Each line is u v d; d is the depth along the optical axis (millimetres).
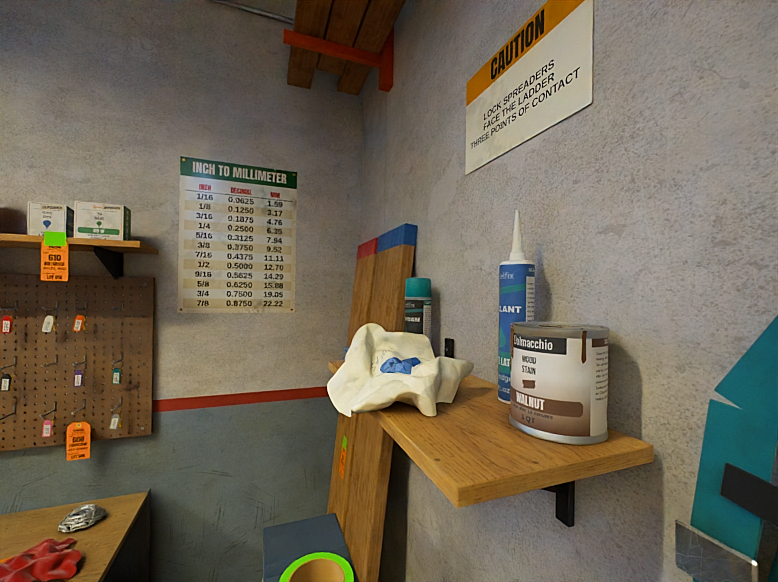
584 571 462
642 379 396
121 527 1023
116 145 1196
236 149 1331
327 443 1458
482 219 686
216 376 1308
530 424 389
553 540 511
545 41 535
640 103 403
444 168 832
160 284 1243
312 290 1435
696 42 351
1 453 1091
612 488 428
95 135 1175
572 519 472
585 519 462
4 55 1093
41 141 1125
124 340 1185
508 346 503
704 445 301
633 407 405
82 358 1144
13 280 1082
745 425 276
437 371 478
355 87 1342
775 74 297
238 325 1335
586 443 365
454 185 787
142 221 1224
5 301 1078
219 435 1312
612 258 432
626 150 417
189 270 1274
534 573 545
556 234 514
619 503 419
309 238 1430
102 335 1163
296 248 1412
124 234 1091
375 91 1349
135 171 1216
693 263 351
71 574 843
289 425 1403
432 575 858
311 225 1433
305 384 1425
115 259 1156
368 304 1193
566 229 497
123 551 1205
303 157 1421
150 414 1212
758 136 306
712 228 337
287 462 1400
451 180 800
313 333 1437
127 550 1209
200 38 1287
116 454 1198
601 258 446
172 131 1256
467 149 734
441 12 857
